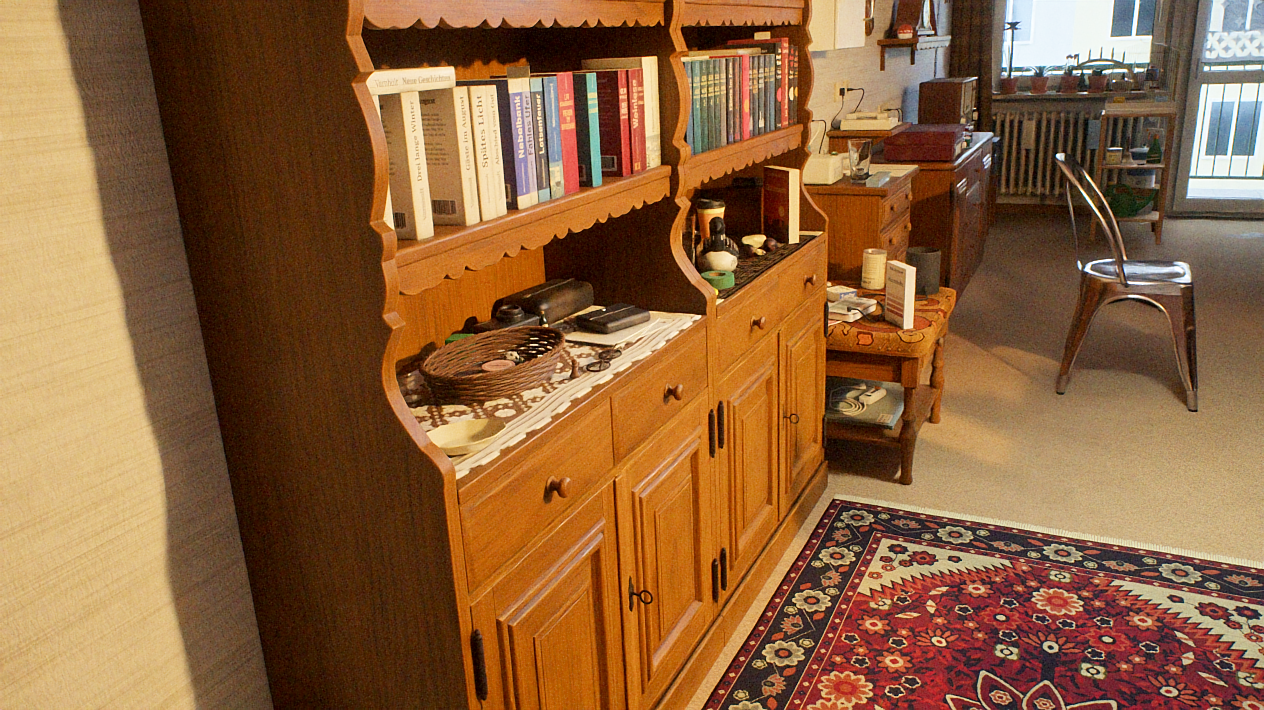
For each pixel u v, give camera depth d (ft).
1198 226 20.614
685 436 6.075
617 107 5.444
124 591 3.961
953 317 14.931
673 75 5.831
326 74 3.450
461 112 4.097
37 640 3.643
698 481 6.276
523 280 6.431
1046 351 13.166
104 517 3.847
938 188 14.132
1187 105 21.020
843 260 11.235
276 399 4.082
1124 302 15.290
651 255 6.261
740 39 8.506
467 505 3.967
